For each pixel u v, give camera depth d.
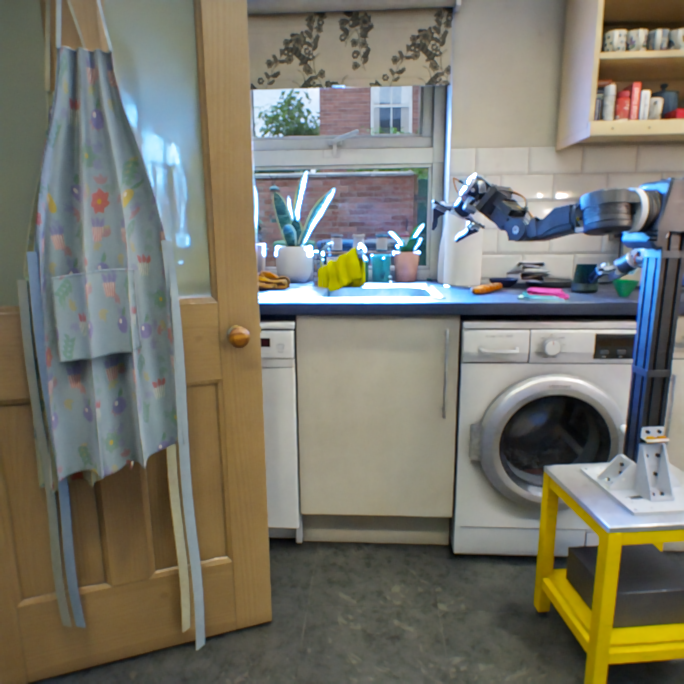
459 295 1.809
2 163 1.114
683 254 1.201
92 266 1.067
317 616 1.560
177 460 1.358
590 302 1.613
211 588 1.449
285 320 1.722
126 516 1.331
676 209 1.155
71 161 1.039
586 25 1.800
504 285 2.033
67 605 1.324
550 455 2.075
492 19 2.021
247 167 1.267
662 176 2.095
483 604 1.603
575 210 1.229
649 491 1.261
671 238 1.193
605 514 1.223
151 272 1.137
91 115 1.022
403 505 1.813
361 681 1.333
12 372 1.181
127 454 1.190
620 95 1.792
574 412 2.099
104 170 1.058
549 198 2.137
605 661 1.246
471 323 1.655
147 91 1.179
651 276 1.235
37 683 1.336
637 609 1.294
